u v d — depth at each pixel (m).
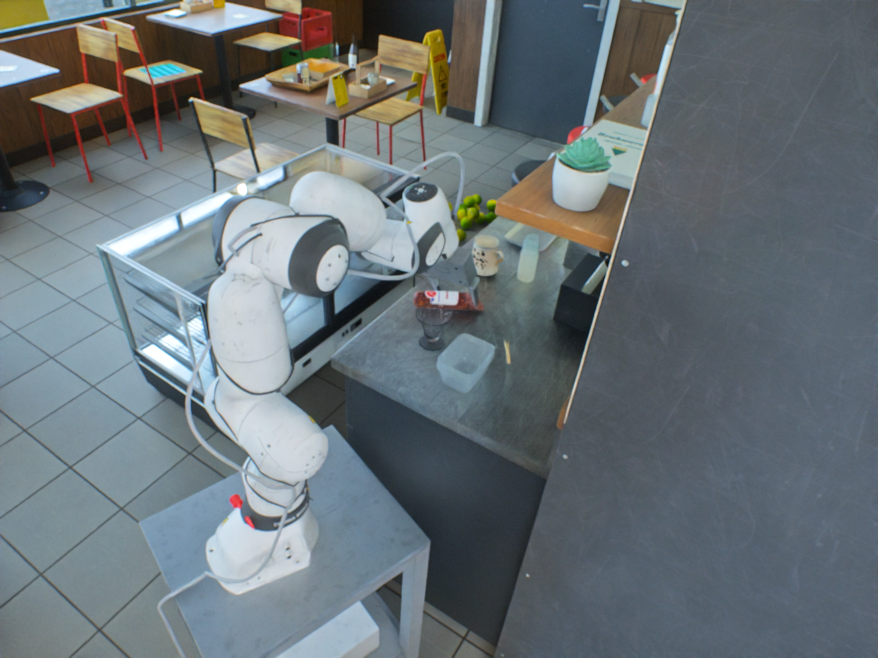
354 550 1.225
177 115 4.868
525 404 1.299
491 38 4.568
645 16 3.919
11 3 4.106
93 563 1.922
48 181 3.899
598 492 1.090
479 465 1.301
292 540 1.162
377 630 1.500
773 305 0.745
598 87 4.307
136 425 2.372
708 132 0.686
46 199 3.716
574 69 4.425
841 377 0.743
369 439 1.492
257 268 0.850
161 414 2.423
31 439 2.289
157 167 4.125
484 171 4.329
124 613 1.805
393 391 1.318
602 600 1.249
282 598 1.139
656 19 3.892
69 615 1.790
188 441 2.326
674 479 0.976
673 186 0.739
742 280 0.751
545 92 4.635
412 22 6.121
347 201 0.915
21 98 3.917
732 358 0.812
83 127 4.344
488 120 5.025
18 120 3.951
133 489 2.145
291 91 3.240
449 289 1.611
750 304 0.761
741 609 1.041
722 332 0.801
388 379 1.337
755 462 0.875
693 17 0.635
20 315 2.849
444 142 4.698
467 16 4.582
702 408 0.878
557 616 1.373
